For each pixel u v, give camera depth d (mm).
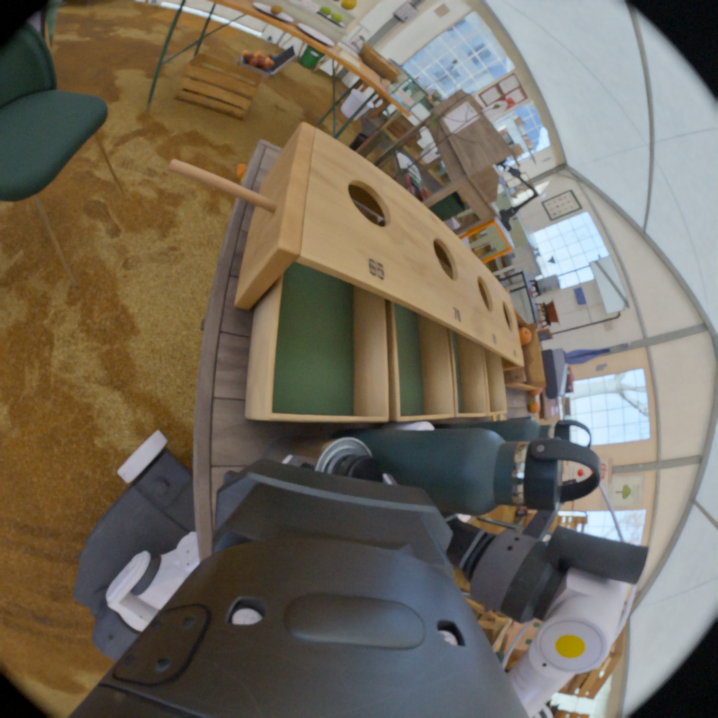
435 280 295
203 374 223
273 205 187
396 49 1736
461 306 332
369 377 306
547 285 3049
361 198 318
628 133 930
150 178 811
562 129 2063
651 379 1849
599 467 95
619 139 1133
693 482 969
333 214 203
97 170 639
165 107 846
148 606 375
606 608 61
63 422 526
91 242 646
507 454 143
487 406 476
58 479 467
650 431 1752
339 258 196
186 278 896
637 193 1488
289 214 173
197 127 978
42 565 312
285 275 291
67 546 411
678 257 1290
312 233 183
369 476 166
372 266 220
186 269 900
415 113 2719
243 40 1327
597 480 95
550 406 1574
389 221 263
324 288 325
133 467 529
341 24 643
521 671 89
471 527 219
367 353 316
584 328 2825
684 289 1348
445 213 1655
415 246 283
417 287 263
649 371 1887
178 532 574
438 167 3528
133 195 761
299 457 193
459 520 237
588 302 2775
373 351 308
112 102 627
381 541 74
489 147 1068
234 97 993
